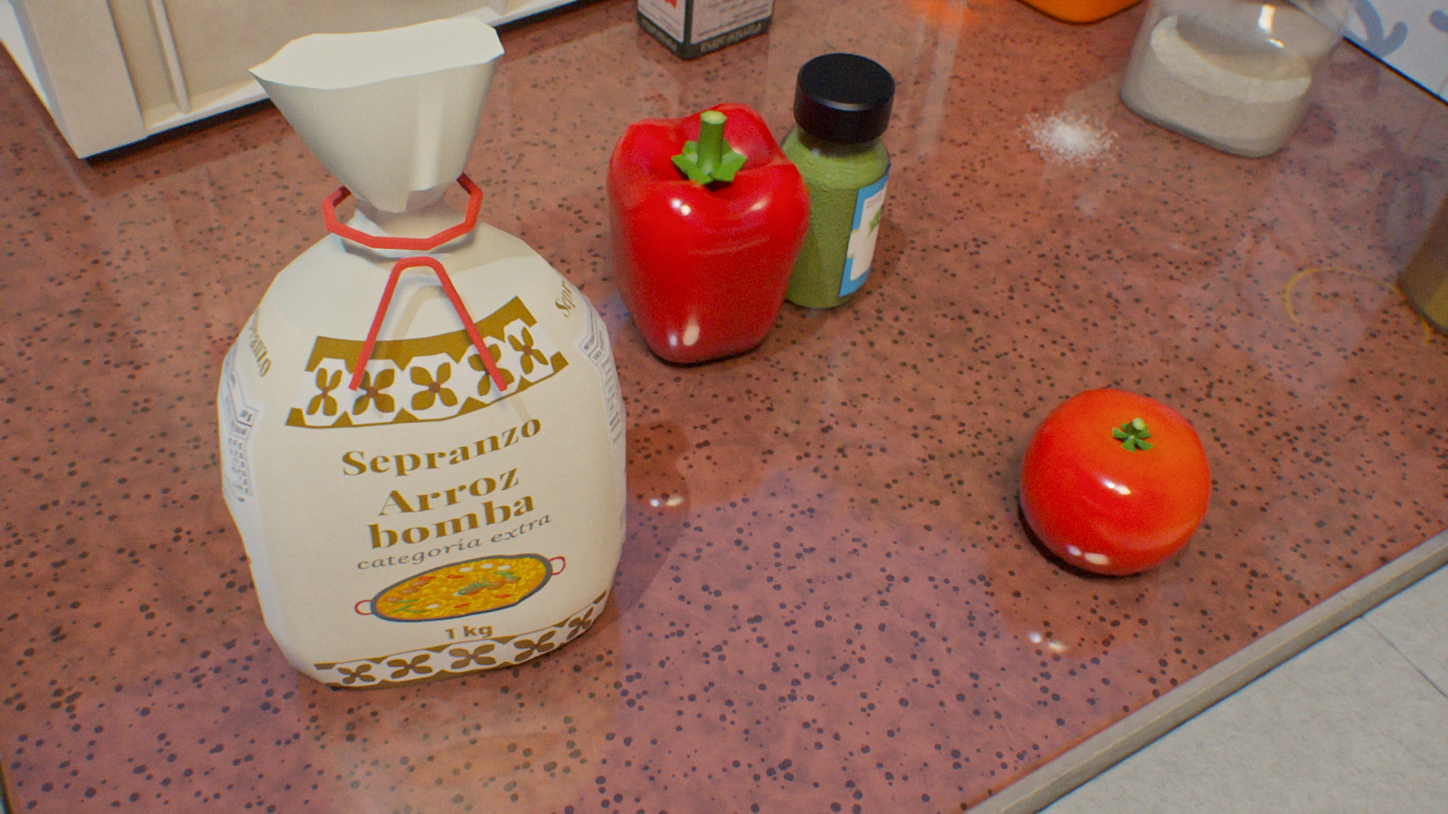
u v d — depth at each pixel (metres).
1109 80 0.701
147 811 0.384
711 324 0.495
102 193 0.576
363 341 0.320
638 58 0.682
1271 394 0.542
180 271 0.545
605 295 0.554
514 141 0.624
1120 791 0.455
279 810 0.387
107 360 0.507
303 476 0.336
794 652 0.438
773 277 0.490
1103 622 0.456
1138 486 0.433
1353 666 0.498
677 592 0.451
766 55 0.694
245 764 0.396
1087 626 0.454
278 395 0.327
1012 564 0.470
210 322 0.525
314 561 0.358
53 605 0.429
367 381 0.325
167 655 0.420
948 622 0.451
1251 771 0.464
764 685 0.428
